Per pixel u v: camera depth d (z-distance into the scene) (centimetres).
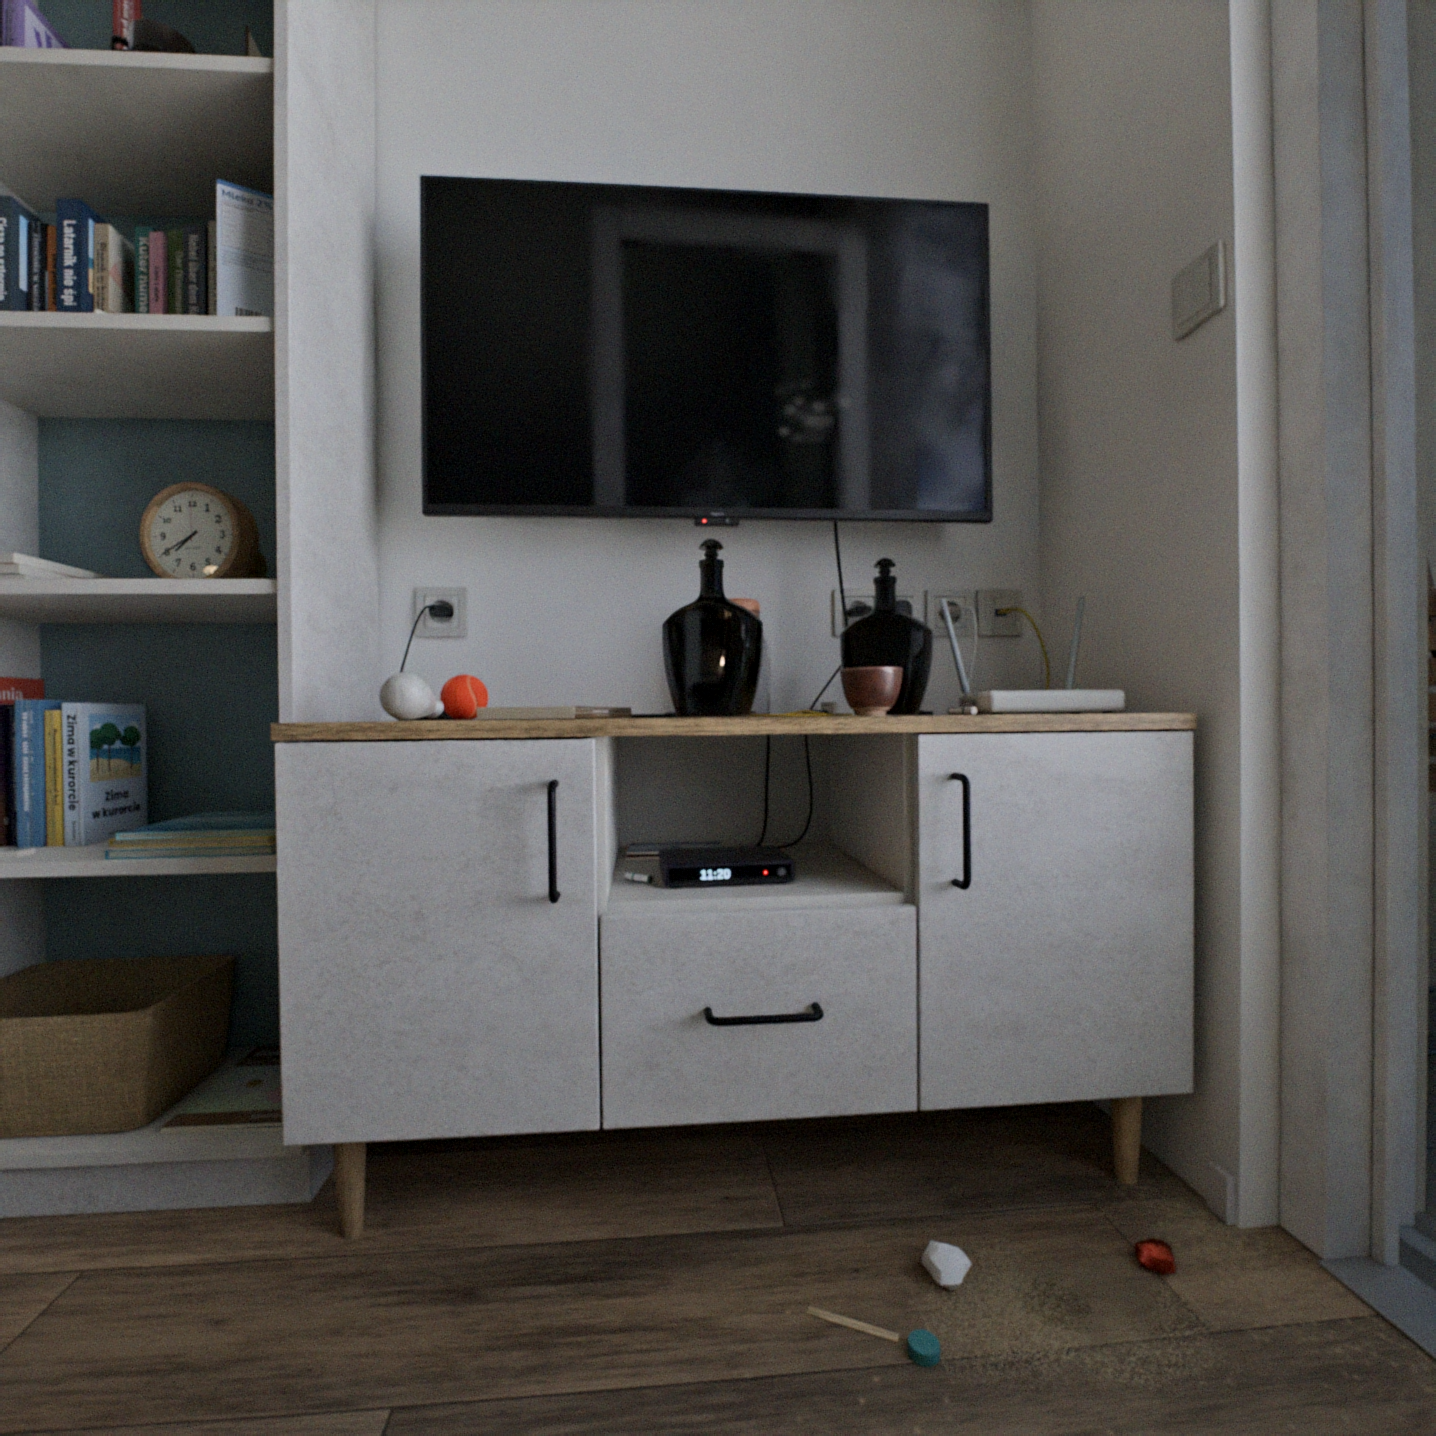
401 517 120.2
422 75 120.0
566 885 83.4
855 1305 75.8
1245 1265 80.2
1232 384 86.0
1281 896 86.1
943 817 87.2
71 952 115.5
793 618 125.9
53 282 99.3
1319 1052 80.9
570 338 110.9
